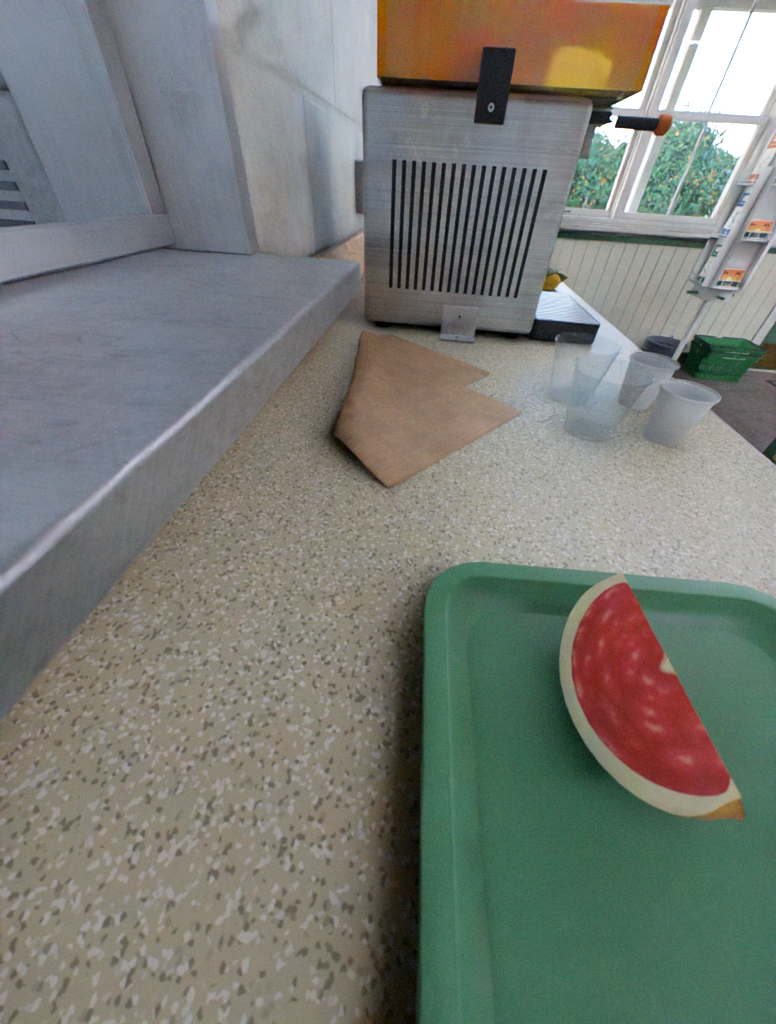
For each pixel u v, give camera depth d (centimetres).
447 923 12.0
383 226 55.7
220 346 20.3
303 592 23.7
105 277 30.8
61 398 15.0
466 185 51.6
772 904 13.8
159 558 25.1
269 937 12.9
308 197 59.1
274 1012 11.8
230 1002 11.9
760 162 201.1
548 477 34.6
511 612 22.7
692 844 14.9
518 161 49.5
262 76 41.4
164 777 16.1
